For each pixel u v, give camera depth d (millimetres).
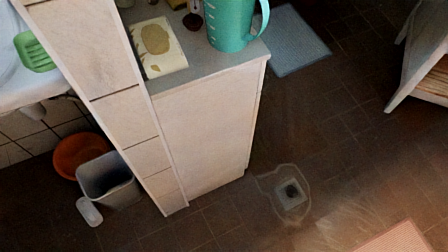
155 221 1377
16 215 1323
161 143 845
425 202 1555
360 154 1618
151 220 1377
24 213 1329
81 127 1416
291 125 1639
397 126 1711
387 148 1650
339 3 2032
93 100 592
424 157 1654
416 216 1521
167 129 835
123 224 1357
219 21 659
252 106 959
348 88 1774
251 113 996
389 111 1714
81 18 446
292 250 1393
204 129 934
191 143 969
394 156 1636
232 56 748
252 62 758
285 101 1692
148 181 1004
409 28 1709
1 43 819
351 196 1523
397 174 1598
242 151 1232
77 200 1336
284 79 1747
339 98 1739
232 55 749
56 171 1413
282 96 1702
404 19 2042
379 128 1692
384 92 1791
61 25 441
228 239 1382
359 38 1932
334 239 1434
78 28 456
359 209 1502
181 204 1355
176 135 884
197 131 924
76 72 519
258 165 1532
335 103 1724
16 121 1208
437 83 1517
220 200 1446
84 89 557
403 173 1604
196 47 747
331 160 1586
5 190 1357
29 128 1269
